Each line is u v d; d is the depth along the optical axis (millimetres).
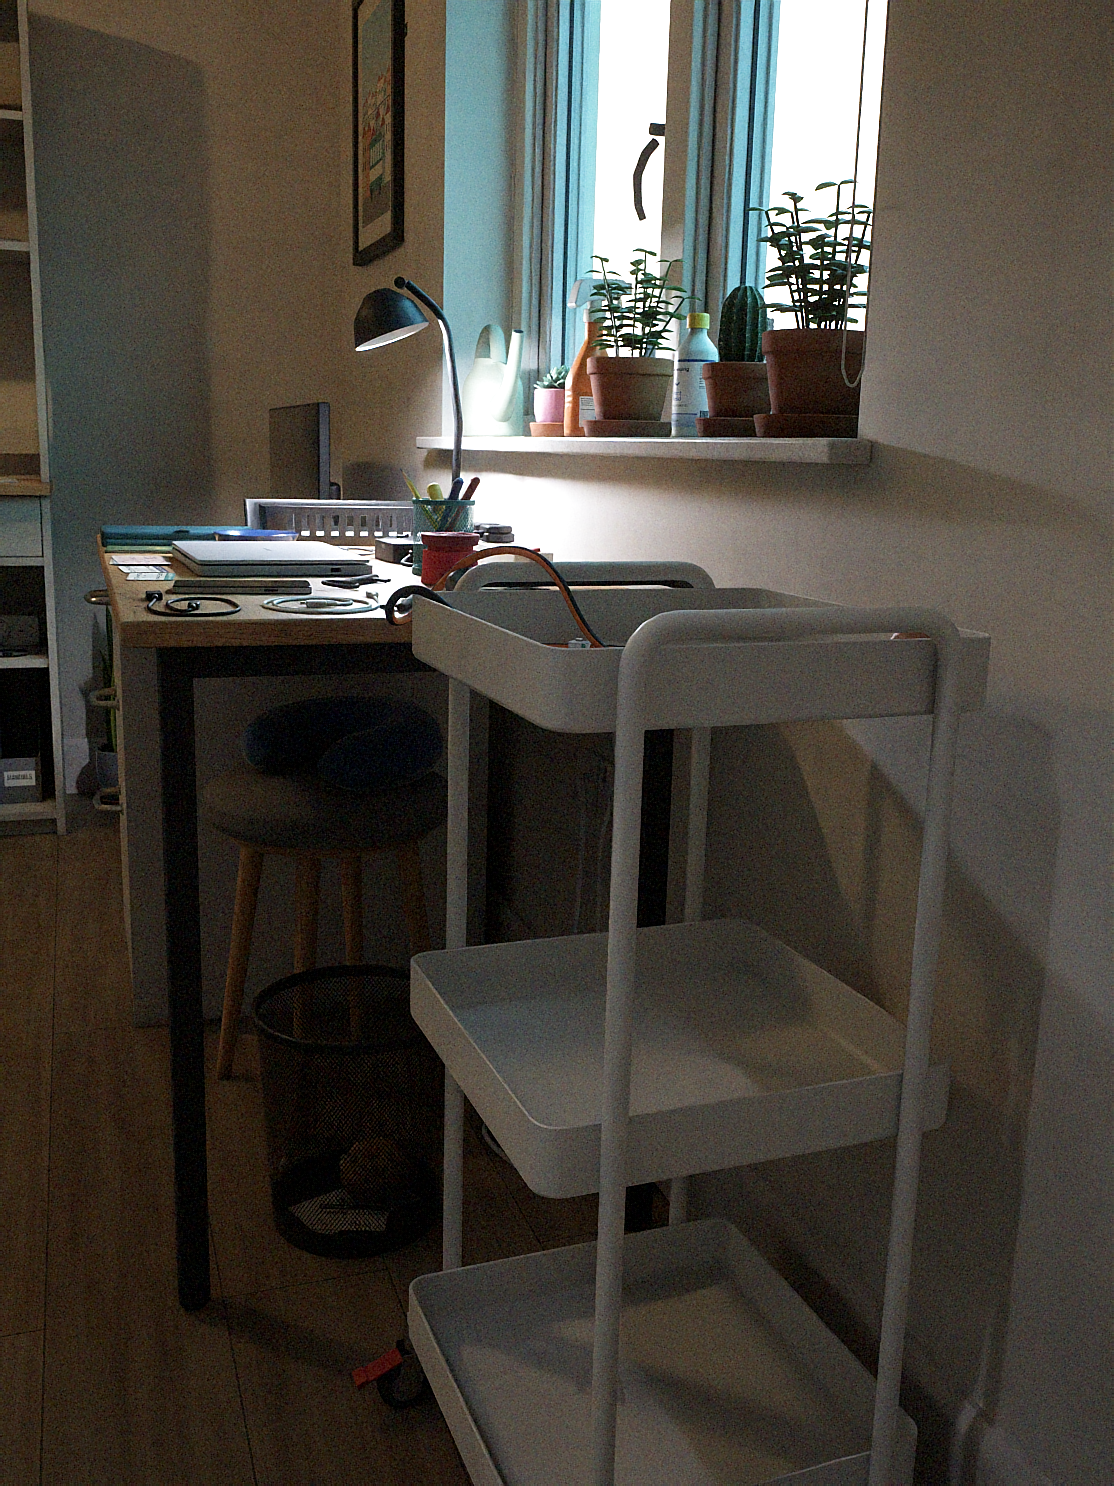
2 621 3231
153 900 2105
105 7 3209
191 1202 1419
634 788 855
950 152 1094
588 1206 1667
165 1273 1510
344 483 3583
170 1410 1297
